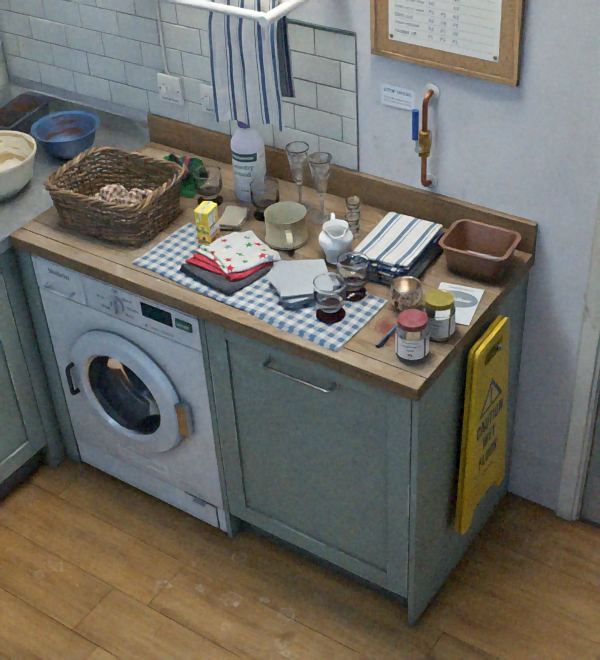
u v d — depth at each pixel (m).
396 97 2.793
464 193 2.842
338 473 2.810
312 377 2.657
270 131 3.097
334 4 2.745
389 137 2.880
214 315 2.678
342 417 2.676
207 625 3.032
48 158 3.338
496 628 2.975
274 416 2.831
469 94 2.667
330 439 2.751
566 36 2.436
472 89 2.654
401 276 2.631
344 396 2.628
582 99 2.500
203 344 2.821
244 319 2.644
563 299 2.848
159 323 2.880
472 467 2.813
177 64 3.157
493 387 2.758
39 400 3.383
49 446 3.496
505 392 2.856
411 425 2.543
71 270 2.986
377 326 2.597
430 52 2.647
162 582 3.160
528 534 3.233
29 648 2.997
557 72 2.499
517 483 3.331
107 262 2.869
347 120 2.915
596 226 2.647
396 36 2.676
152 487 3.388
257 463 2.994
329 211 3.012
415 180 2.911
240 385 2.841
